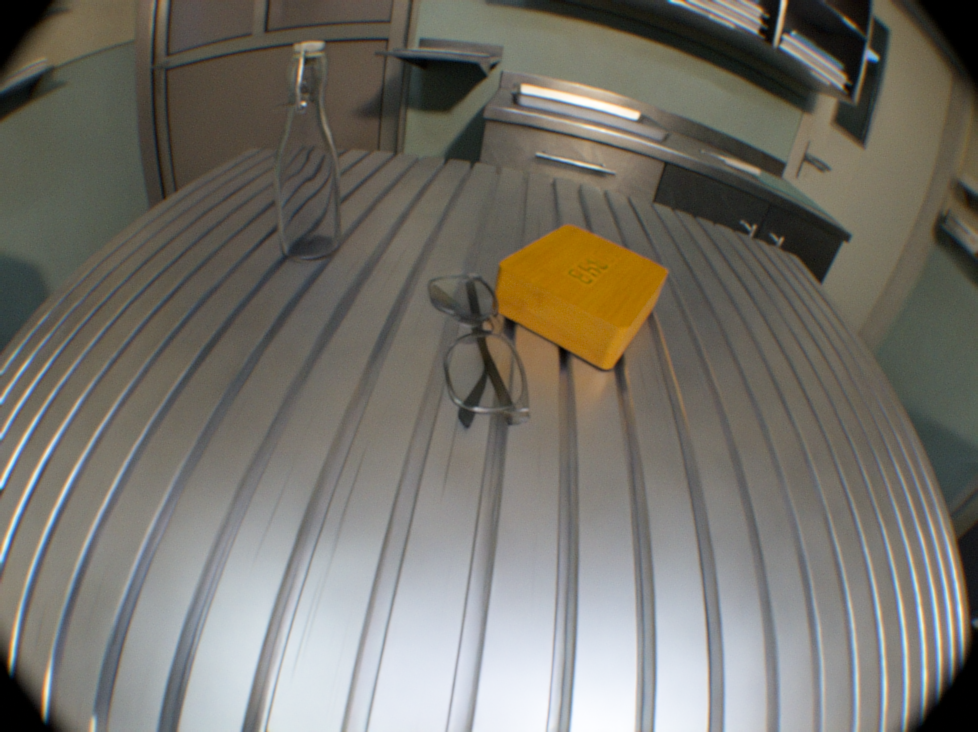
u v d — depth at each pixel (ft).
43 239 2.562
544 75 3.391
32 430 0.518
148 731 0.240
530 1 2.852
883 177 3.352
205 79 3.648
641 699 0.457
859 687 0.352
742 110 3.224
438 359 0.942
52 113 1.919
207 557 0.493
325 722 0.361
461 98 3.636
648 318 1.186
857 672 0.383
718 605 0.547
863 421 0.955
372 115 4.153
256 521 0.559
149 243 1.101
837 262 4.453
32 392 0.588
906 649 0.372
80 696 0.209
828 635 0.468
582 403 0.851
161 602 0.411
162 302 0.900
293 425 0.706
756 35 2.106
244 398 0.727
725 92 3.141
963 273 2.712
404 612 0.507
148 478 0.553
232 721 0.318
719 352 1.068
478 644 0.512
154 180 4.485
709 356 1.045
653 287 1.000
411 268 1.130
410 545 0.585
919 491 0.750
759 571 0.611
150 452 0.590
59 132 2.194
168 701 0.303
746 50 2.608
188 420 0.661
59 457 0.503
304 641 0.443
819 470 0.786
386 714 0.390
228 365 0.779
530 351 0.946
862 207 3.779
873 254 4.179
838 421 0.959
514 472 0.709
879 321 4.610
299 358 0.827
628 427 0.859
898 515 0.682
